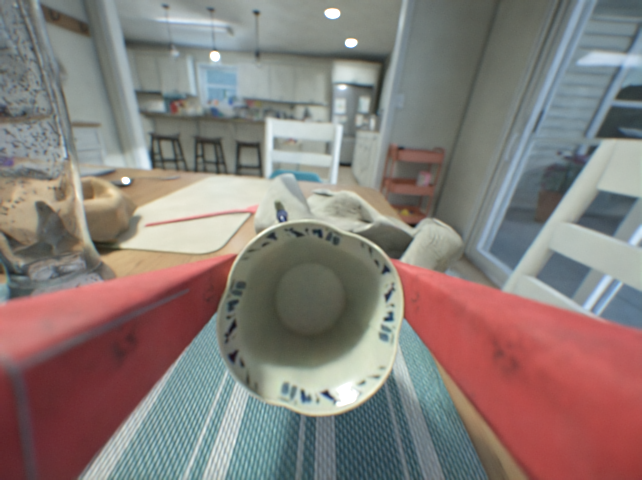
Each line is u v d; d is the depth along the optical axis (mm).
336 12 3505
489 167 1813
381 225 235
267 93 5945
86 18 2041
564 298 416
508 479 119
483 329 54
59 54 1861
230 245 319
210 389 146
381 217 238
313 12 3574
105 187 317
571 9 1322
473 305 59
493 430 51
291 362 115
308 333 149
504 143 1703
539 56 1482
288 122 1146
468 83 2119
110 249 289
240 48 5646
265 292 134
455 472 117
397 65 2081
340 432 130
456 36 1986
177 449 119
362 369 101
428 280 82
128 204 344
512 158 1648
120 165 2507
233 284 100
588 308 1148
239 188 579
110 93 2290
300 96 5939
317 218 284
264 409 138
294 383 100
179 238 323
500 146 1727
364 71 5386
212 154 4393
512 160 1647
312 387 100
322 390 99
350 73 5413
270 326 133
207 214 397
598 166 391
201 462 115
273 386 97
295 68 5713
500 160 1745
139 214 389
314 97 5932
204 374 154
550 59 1424
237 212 428
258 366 100
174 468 112
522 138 1582
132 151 2497
